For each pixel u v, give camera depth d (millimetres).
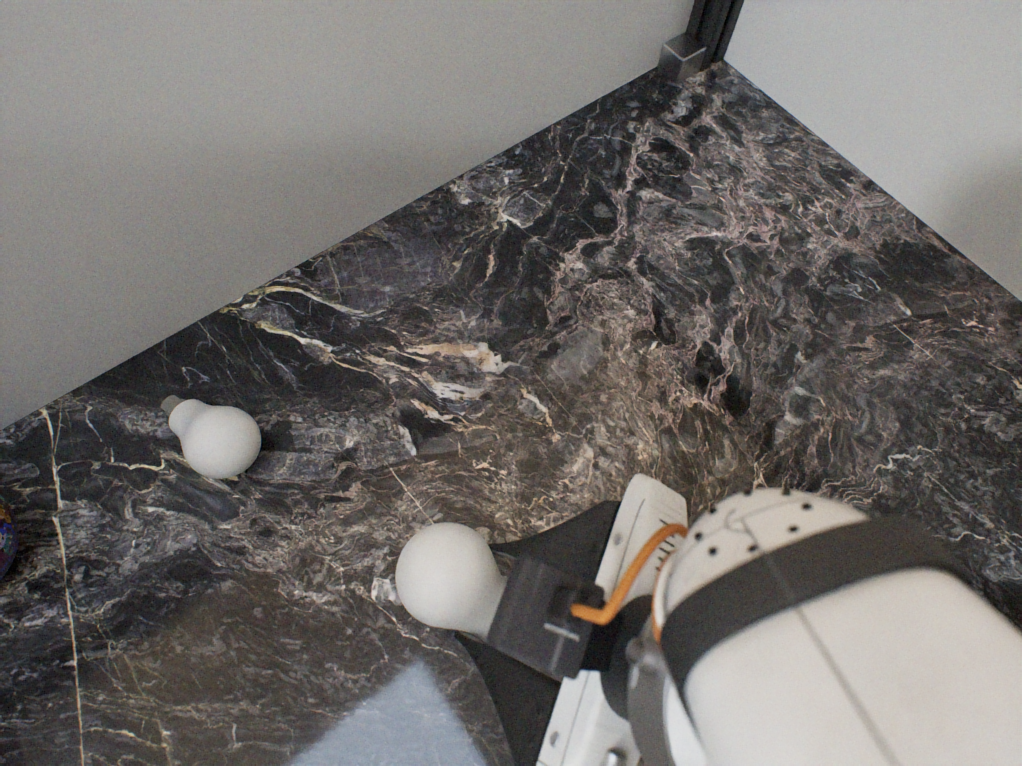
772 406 611
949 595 148
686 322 648
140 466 566
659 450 589
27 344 526
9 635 505
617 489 572
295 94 510
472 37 581
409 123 611
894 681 128
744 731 139
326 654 507
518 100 686
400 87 571
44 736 477
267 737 482
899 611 145
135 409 588
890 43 636
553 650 248
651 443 591
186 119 468
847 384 624
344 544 543
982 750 110
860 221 711
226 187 534
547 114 736
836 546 162
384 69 546
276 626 514
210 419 526
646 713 238
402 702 495
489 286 658
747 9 746
